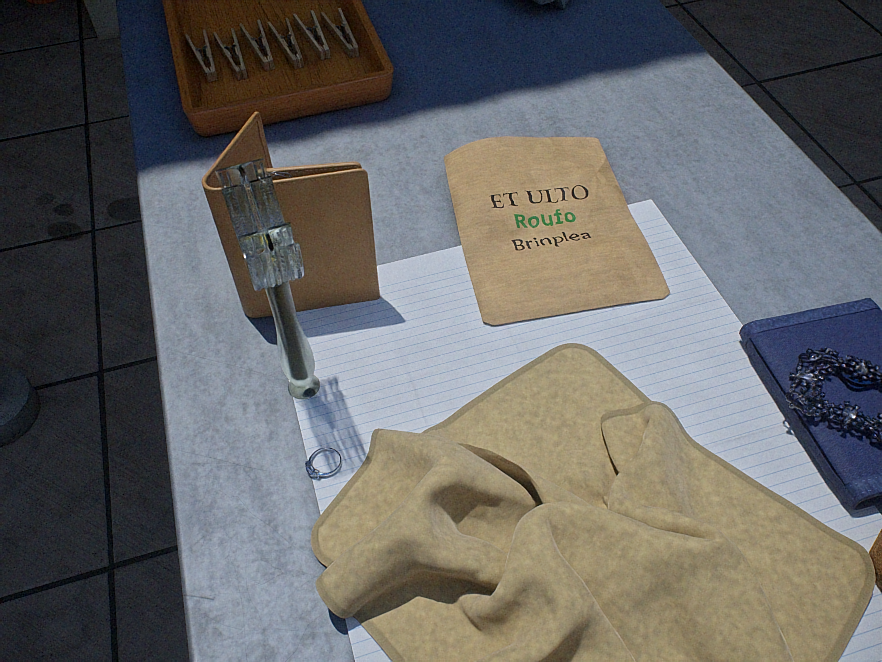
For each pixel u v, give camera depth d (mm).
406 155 682
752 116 698
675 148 675
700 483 476
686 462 482
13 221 1850
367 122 713
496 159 637
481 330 556
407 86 745
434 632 426
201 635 433
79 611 1273
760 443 493
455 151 651
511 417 509
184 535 470
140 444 1461
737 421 503
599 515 428
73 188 1916
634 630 412
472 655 418
